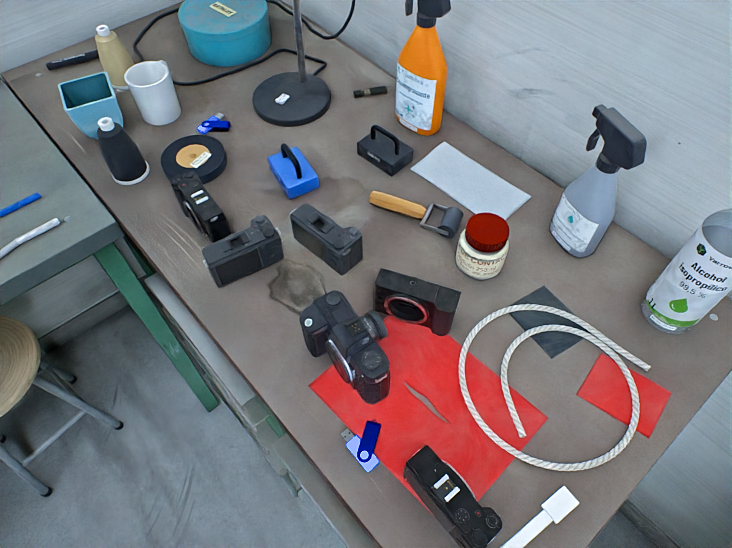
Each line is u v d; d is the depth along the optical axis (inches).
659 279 29.82
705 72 27.00
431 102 37.98
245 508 58.66
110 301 71.17
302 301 32.24
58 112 42.48
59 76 45.15
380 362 25.85
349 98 43.30
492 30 35.60
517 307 31.50
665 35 27.47
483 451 27.05
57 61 45.15
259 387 29.13
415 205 35.32
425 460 24.02
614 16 28.92
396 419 28.01
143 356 69.24
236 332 31.09
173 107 40.97
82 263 64.53
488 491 25.99
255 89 43.16
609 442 27.31
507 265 33.69
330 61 46.19
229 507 58.74
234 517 58.16
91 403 65.68
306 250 34.48
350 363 26.81
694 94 27.99
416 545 24.68
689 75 27.66
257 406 36.81
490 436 27.26
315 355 29.72
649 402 28.48
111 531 57.51
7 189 37.74
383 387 27.21
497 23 34.99
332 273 33.43
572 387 29.01
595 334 30.58
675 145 30.32
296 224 33.02
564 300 32.18
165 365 68.48
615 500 25.74
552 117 35.78
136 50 46.79
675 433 27.56
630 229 36.02
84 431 63.71
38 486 57.84
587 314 31.61
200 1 46.20
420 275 33.30
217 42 43.94
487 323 31.31
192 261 34.04
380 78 44.78
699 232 26.11
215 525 57.72
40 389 66.79
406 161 38.39
